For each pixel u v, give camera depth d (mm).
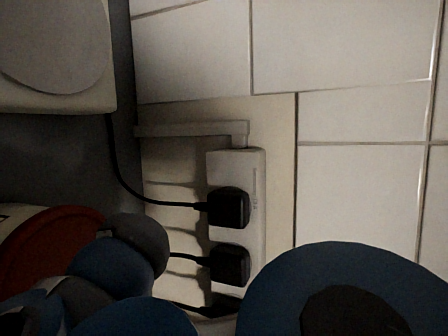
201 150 302
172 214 334
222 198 237
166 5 284
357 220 240
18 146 201
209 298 331
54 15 171
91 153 265
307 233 261
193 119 299
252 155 240
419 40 201
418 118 209
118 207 302
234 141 268
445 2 192
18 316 50
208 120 292
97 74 204
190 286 341
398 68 209
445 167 207
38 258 147
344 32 220
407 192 220
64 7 177
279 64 246
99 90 211
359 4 213
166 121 315
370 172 229
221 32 264
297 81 242
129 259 66
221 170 255
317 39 229
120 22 295
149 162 336
